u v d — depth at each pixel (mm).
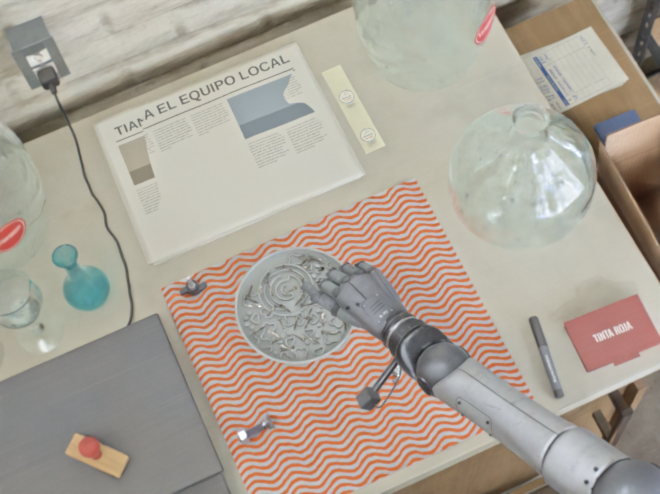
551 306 2006
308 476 1921
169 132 2165
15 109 2207
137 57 2229
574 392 1947
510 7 2626
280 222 2096
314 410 1962
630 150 2155
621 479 1430
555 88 2478
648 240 2035
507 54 2195
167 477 1870
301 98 2175
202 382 1992
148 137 2164
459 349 1707
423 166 2120
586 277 2021
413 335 1735
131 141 2163
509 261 2041
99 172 2156
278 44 2234
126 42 2171
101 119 2198
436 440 1930
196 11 2176
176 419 1904
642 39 2835
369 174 2120
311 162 2124
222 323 2030
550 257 2039
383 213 2088
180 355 2015
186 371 2003
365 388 1723
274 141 2143
